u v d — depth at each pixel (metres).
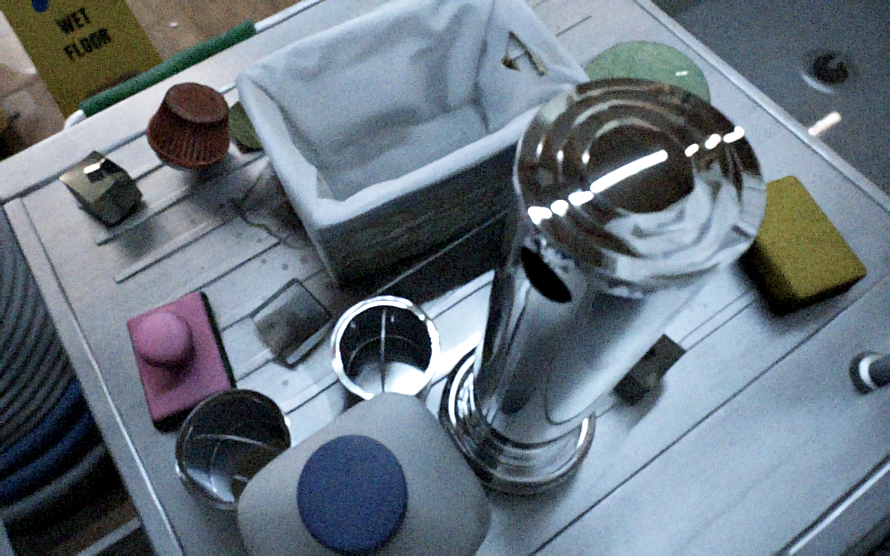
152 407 0.544
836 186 0.639
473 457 0.498
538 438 0.420
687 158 0.234
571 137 0.241
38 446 1.167
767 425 0.535
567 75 0.531
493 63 0.615
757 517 0.416
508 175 0.573
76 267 0.632
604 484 0.523
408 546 0.310
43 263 0.631
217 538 0.517
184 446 0.476
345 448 0.291
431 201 0.534
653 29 0.741
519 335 0.304
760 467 0.521
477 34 0.599
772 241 0.568
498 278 0.304
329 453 0.290
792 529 0.339
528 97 0.558
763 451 0.526
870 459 0.356
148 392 0.550
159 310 0.584
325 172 0.645
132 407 0.568
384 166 0.652
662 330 0.271
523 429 0.409
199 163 0.631
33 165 0.685
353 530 0.276
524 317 0.286
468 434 0.509
